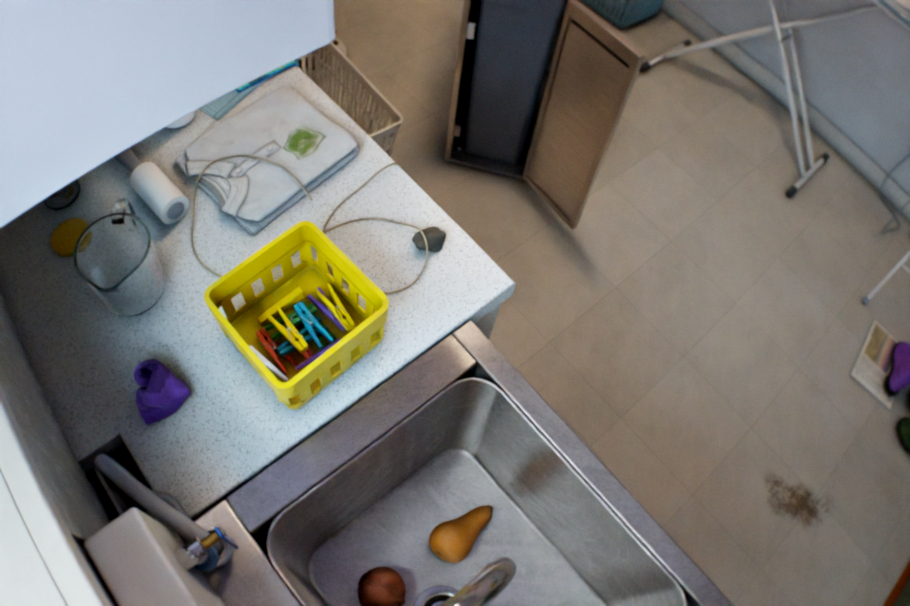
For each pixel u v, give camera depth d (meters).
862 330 2.058
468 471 1.075
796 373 1.951
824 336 2.030
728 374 1.929
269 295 0.907
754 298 2.078
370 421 0.836
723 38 2.370
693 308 2.036
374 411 0.843
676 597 0.768
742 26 2.559
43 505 0.483
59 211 0.953
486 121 2.084
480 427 0.993
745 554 1.654
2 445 0.503
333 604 0.949
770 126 2.520
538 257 2.077
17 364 0.744
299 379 0.750
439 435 1.006
